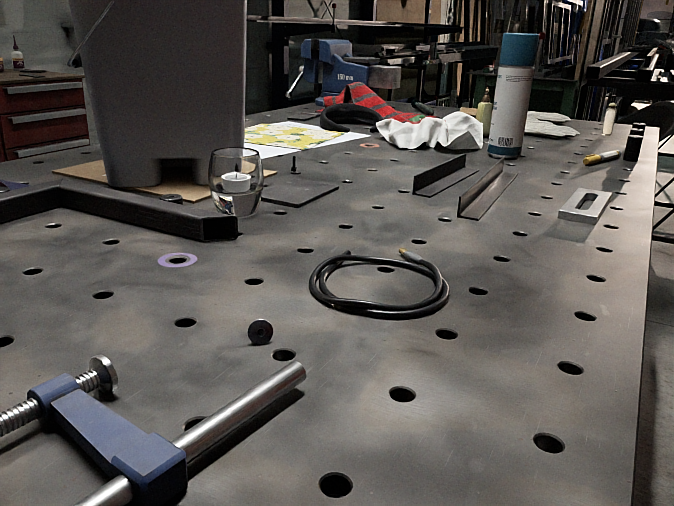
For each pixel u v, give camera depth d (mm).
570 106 2783
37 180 892
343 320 506
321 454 348
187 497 314
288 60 4812
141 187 861
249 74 4631
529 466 345
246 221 745
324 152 1157
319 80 1823
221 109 840
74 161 1015
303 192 859
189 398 395
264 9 4630
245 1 802
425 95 6218
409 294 560
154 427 366
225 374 423
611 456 355
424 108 1701
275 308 523
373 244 683
